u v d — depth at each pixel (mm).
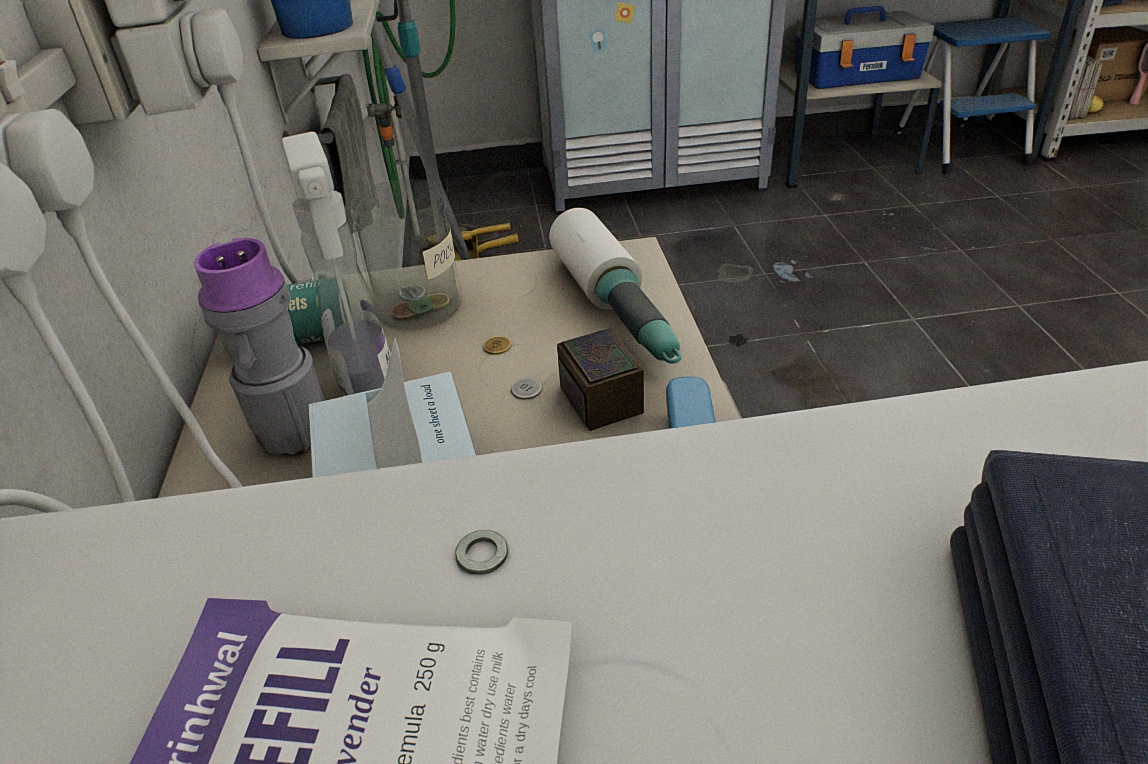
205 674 232
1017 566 207
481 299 753
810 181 2706
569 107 2386
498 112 2797
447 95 2735
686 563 264
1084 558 203
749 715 221
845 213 2513
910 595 249
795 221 2488
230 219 855
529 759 208
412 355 689
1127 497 218
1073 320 1996
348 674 225
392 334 717
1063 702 174
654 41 2290
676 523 278
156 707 233
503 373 662
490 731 214
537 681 226
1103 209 2445
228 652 239
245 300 509
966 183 2633
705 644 240
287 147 521
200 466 594
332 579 268
